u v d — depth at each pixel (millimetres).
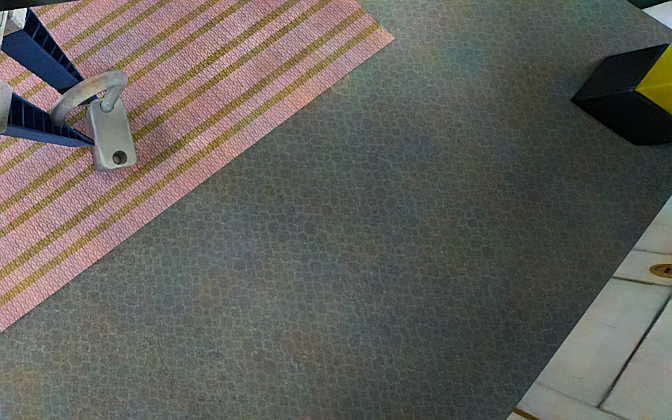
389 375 247
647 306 397
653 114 251
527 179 271
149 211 276
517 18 299
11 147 292
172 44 305
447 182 273
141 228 277
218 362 254
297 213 274
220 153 283
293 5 307
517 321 251
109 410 251
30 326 266
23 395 256
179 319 262
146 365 256
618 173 268
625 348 386
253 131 285
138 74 301
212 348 257
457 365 247
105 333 262
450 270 260
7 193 284
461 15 302
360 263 264
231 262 269
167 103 294
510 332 249
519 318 251
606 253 257
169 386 253
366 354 251
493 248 262
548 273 256
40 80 304
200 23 308
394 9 306
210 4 311
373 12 306
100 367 258
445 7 304
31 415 253
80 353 260
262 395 249
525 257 259
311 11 305
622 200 264
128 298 267
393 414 242
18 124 155
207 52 302
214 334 259
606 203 264
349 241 268
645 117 255
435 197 271
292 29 302
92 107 230
